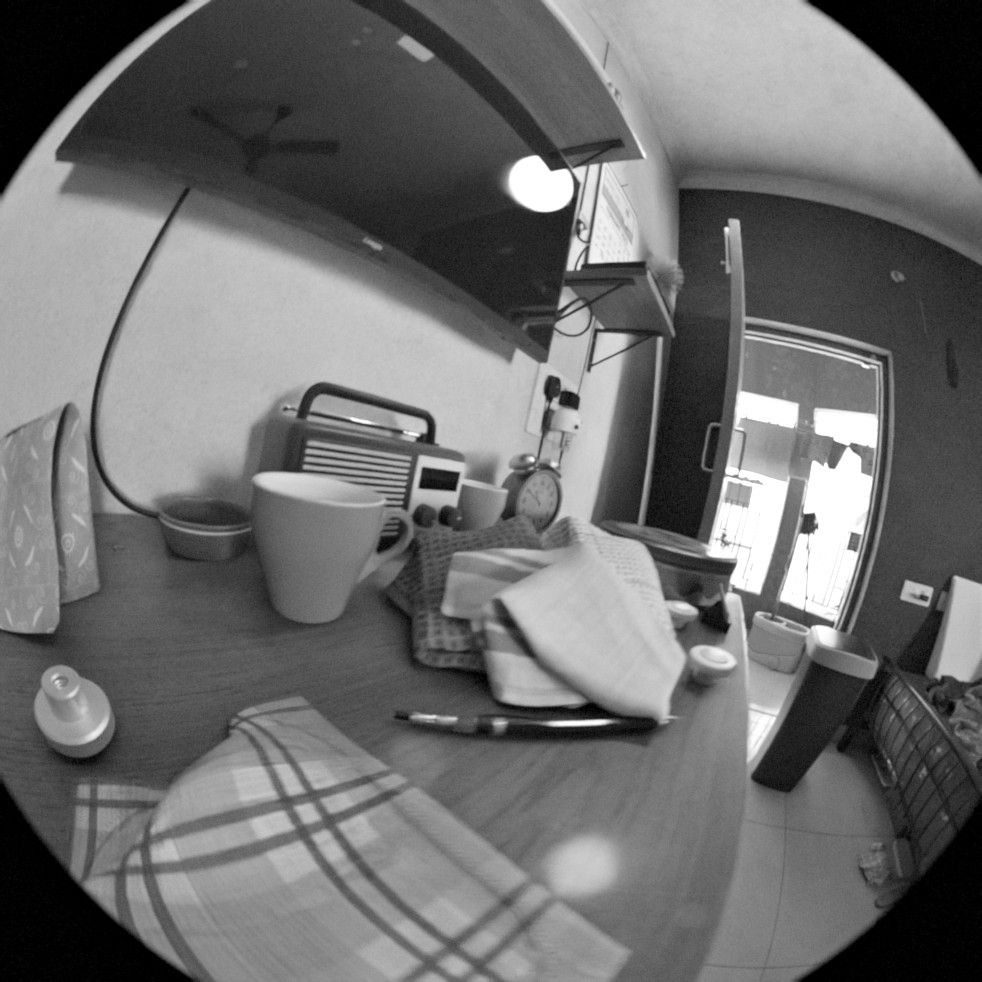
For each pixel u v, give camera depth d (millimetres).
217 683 107
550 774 114
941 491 732
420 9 182
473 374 573
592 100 386
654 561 363
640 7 363
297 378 350
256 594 193
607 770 118
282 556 163
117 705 62
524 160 416
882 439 1011
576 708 164
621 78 753
